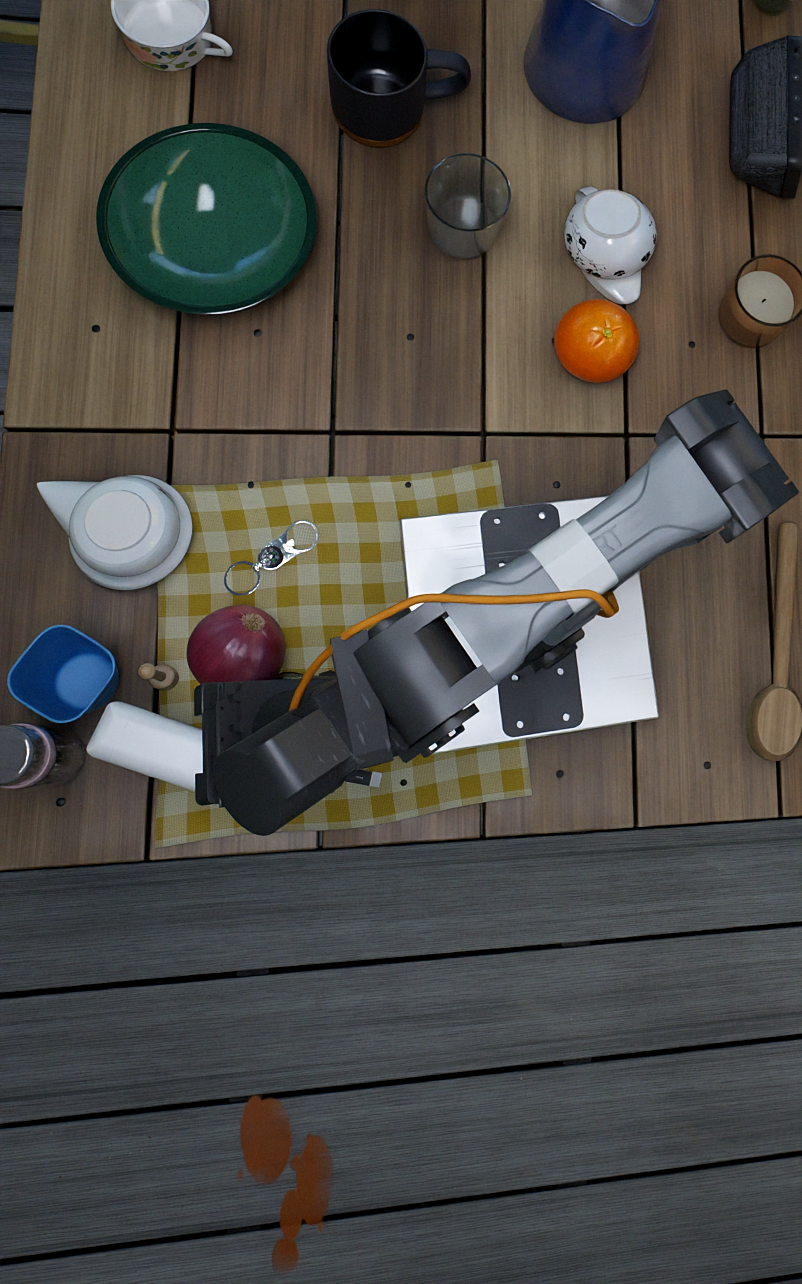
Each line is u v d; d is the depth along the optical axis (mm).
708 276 1412
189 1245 1702
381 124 1303
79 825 1140
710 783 1284
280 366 1276
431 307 1328
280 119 1336
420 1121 1803
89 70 1299
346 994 1818
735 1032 1934
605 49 1293
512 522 1268
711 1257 1853
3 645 1159
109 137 1288
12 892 1748
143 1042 1744
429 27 1401
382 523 1264
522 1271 1790
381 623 862
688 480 901
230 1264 1709
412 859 1880
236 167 1287
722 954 1956
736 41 1491
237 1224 1721
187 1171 1721
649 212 1344
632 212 1326
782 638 1303
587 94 1366
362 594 1244
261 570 1227
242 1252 1715
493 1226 1795
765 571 1350
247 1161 1740
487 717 1229
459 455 1299
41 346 1226
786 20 1514
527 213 1378
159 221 1267
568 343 1291
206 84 1325
